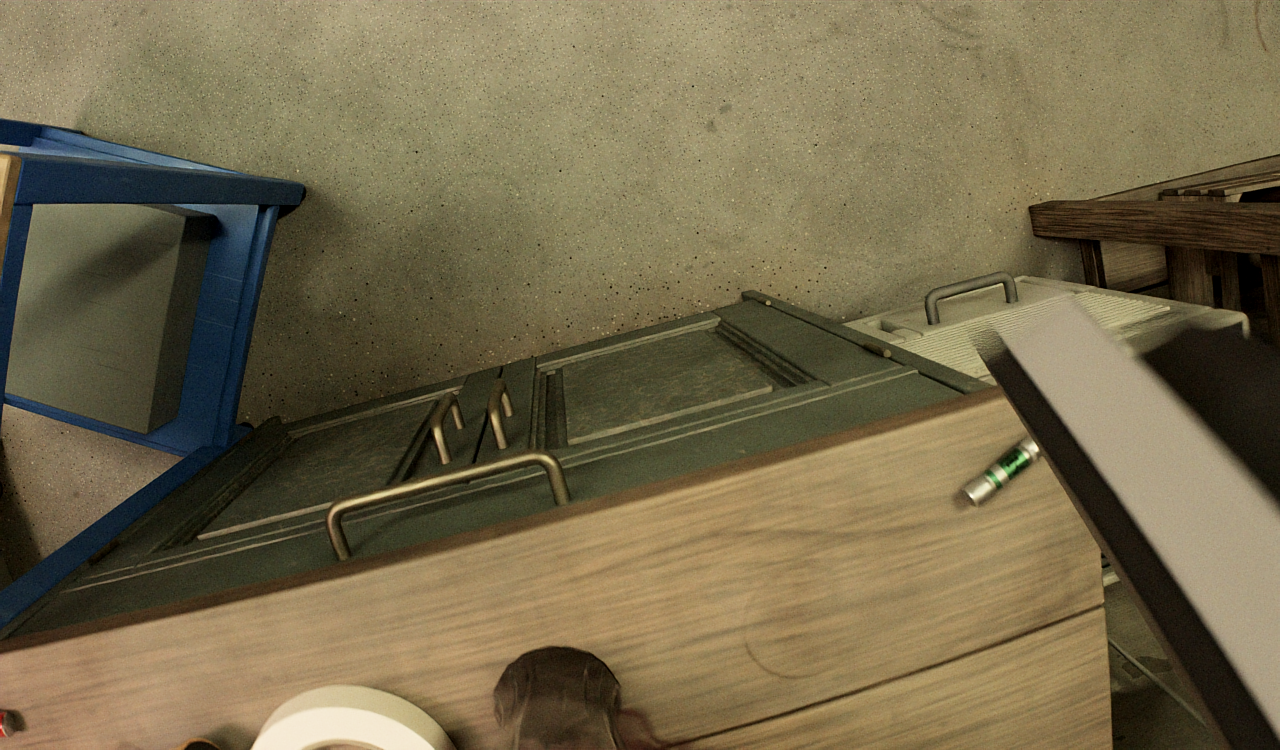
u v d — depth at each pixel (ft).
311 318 4.044
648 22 3.977
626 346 3.628
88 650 1.472
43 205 3.069
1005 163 4.234
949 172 4.215
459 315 4.108
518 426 2.622
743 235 4.172
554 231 4.089
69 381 3.184
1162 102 4.262
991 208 4.263
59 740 1.494
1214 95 4.284
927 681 1.633
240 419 4.084
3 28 3.664
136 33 3.749
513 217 4.062
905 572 1.590
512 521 1.581
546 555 1.521
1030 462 1.539
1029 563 1.614
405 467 2.578
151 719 1.504
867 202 4.201
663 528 1.533
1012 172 4.244
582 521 1.518
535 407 2.892
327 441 3.194
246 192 3.126
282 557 1.913
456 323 4.112
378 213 4.000
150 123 3.825
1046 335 0.167
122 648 1.478
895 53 4.101
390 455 2.710
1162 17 4.190
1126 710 2.754
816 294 4.248
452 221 4.038
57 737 1.493
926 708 1.643
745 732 1.612
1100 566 1.634
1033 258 4.324
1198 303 3.826
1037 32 4.145
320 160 3.936
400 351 4.108
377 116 3.931
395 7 3.859
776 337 2.960
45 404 3.188
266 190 3.355
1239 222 2.774
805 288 4.238
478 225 4.052
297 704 1.479
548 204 4.067
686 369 2.870
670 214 4.126
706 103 4.060
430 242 4.044
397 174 3.981
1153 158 4.304
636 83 4.017
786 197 4.162
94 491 4.064
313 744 1.452
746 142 4.105
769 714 1.610
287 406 4.096
